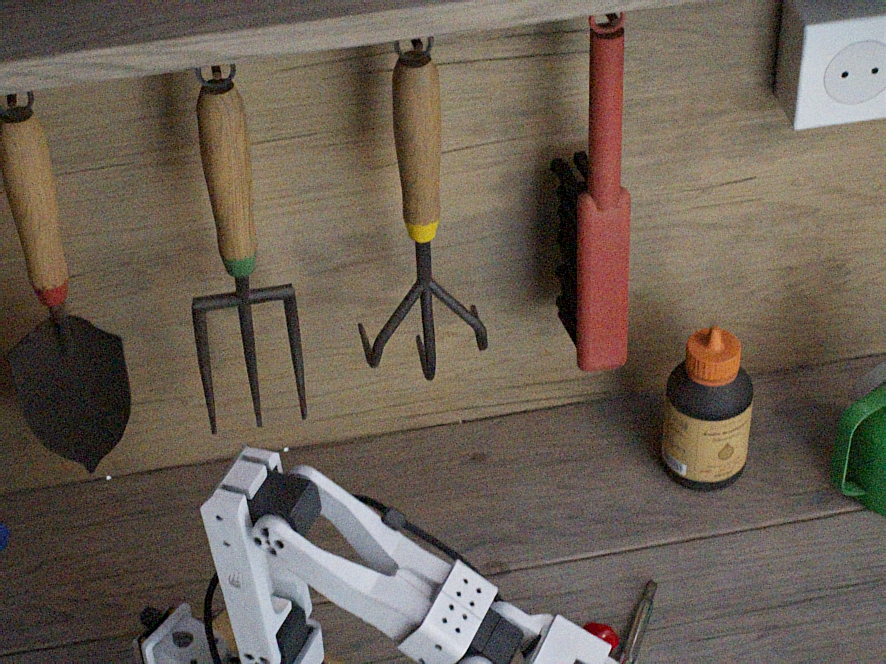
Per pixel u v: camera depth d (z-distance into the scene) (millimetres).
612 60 1184
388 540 1067
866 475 1374
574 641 1072
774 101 1329
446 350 1423
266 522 1039
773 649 1301
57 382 1292
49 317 1260
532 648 1090
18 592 1357
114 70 979
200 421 1421
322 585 1048
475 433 1463
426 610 1047
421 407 1456
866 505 1390
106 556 1380
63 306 1324
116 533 1397
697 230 1394
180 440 1429
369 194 1313
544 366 1453
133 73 983
